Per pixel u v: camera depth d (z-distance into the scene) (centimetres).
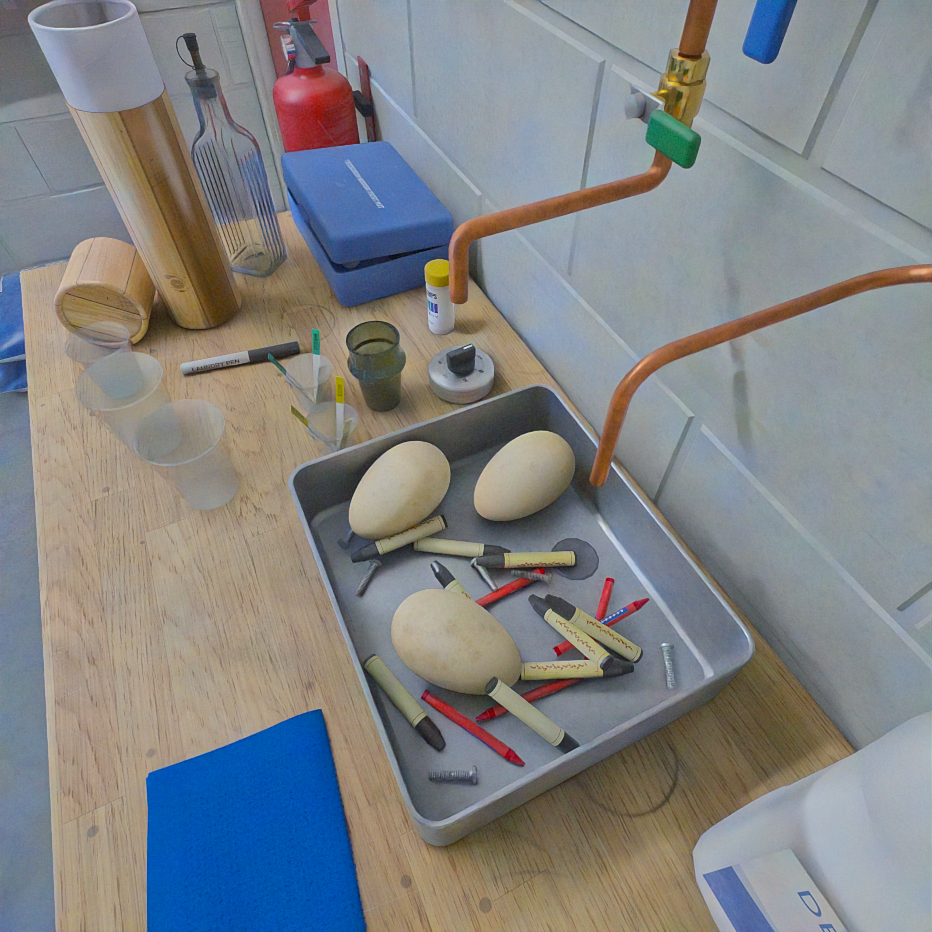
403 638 44.3
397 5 77.6
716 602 45.0
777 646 52.2
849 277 35.0
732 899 35.4
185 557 56.5
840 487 40.5
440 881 41.3
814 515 43.4
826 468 41.0
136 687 49.2
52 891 115.8
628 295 54.2
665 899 40.7
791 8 24.0
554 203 36.3
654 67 42.7
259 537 57.7
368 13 87.3
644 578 53.5
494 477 53.7
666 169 37.9
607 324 59.5
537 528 56.9
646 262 50.5
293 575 55.3
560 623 48.9
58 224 197.8
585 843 42.6
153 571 55.6
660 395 55.1
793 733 47.0
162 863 41.5
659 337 52.3
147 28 172.8
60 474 62.4
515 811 43.8
